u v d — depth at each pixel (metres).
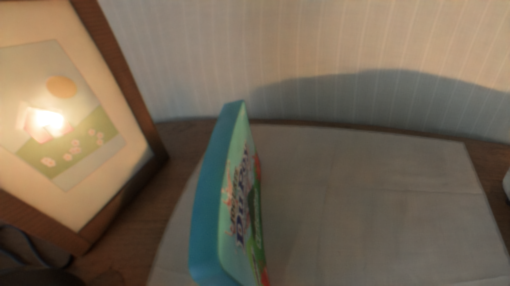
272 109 0.223
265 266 0.114
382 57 0.229
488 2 0.205
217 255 0.053
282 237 0.138
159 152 0.086
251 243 0.100
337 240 0.157
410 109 0.296
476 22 0.223
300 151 0.198
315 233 0.153
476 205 0.240
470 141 0.328
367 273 0.150
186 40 0.086
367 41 0.208
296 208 0.158
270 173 0.167
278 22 0.149
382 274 0.155
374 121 0.294
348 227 0.169
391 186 0.214
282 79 0.201
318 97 0.239
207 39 0.107
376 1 0.176
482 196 0.252
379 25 0.198
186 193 0.105
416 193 0.220
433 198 0.224
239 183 0.099
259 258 0.107
